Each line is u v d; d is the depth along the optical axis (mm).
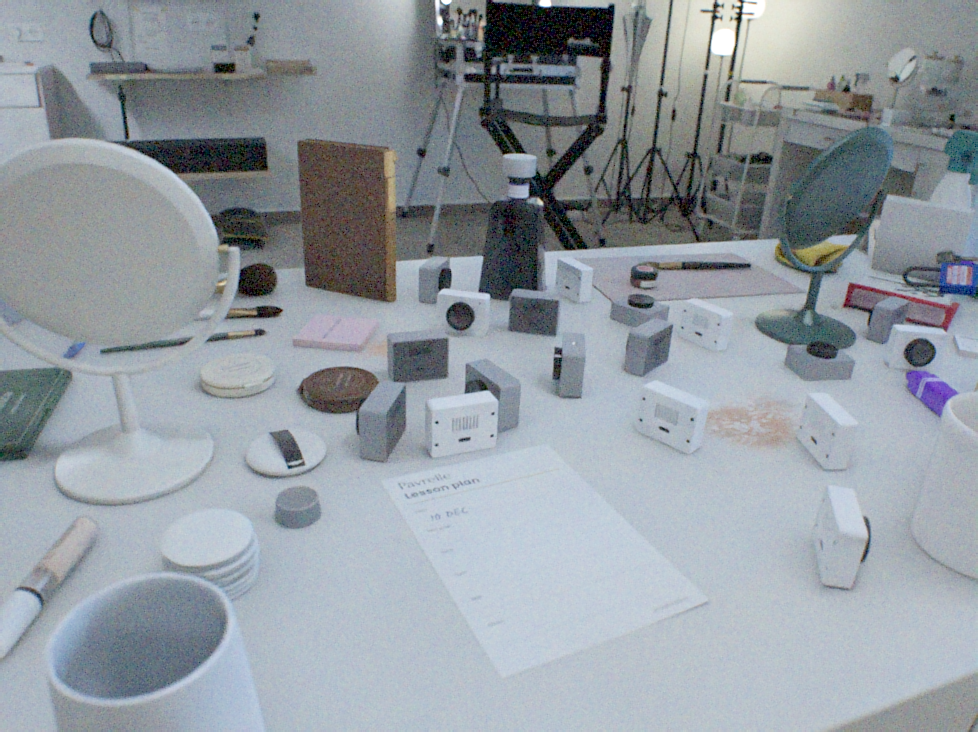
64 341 781
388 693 392
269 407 671
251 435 625
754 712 389
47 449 589
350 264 928
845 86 3680
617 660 420
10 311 851
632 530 530
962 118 3364
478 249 3857
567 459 614
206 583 320
